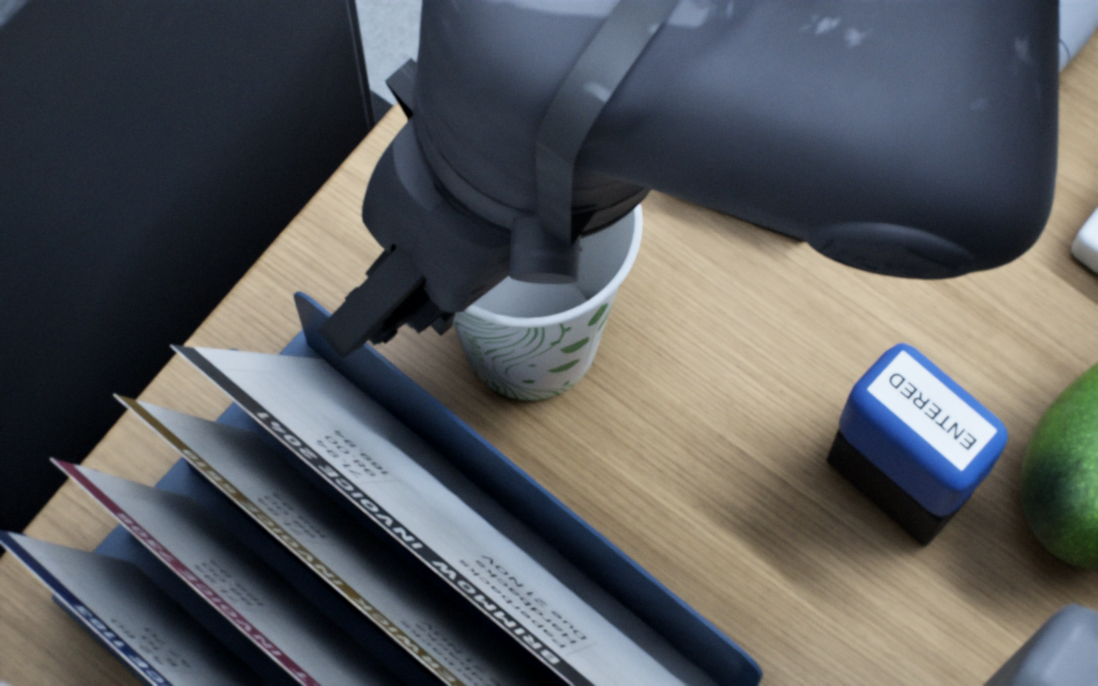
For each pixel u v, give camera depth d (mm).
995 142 443
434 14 448
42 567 660
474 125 478
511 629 650
